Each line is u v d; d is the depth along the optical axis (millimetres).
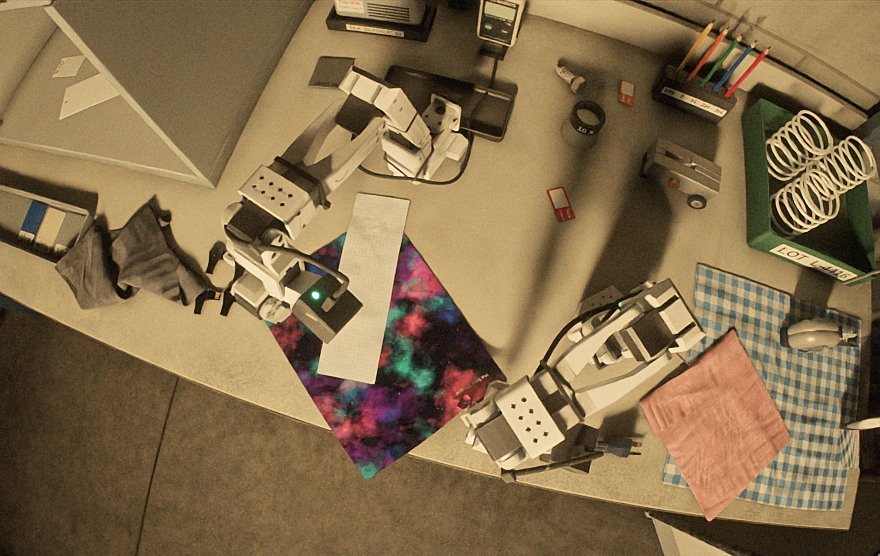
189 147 502
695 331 290
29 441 1323
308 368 537
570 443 359
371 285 562
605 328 309
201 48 454
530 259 574
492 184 599
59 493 1283
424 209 589
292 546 1284
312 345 543
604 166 609
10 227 577
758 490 499
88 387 1385
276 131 617
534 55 656
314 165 335
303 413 525
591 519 1315
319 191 332
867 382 535
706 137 628
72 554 1228
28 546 1217
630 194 599
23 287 557
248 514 1305
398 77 636
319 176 330
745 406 524
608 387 305
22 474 1288
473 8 680
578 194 597
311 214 335
